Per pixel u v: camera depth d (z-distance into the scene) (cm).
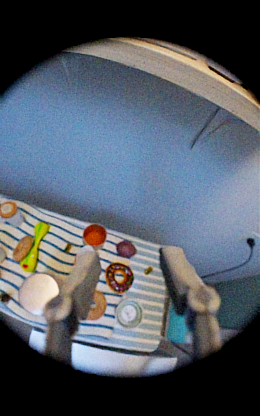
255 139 30.5
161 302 50.4
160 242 91.5
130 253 51.3
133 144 40.9
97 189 62.2
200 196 50.9
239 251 77.1
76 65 26.7
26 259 42.4
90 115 36.6
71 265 49.1
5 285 40.4
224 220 58.3
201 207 55.5
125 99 31.6
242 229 60.1
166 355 54.1
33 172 63.1
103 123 37.7
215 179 43.4
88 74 28.5
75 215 89.3
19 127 44.1
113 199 65.4
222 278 127.7
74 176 58.8
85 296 6.3
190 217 62.4
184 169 43.5
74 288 6.2
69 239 53.1
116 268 48.9
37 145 49.2
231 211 52.9
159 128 35.4
